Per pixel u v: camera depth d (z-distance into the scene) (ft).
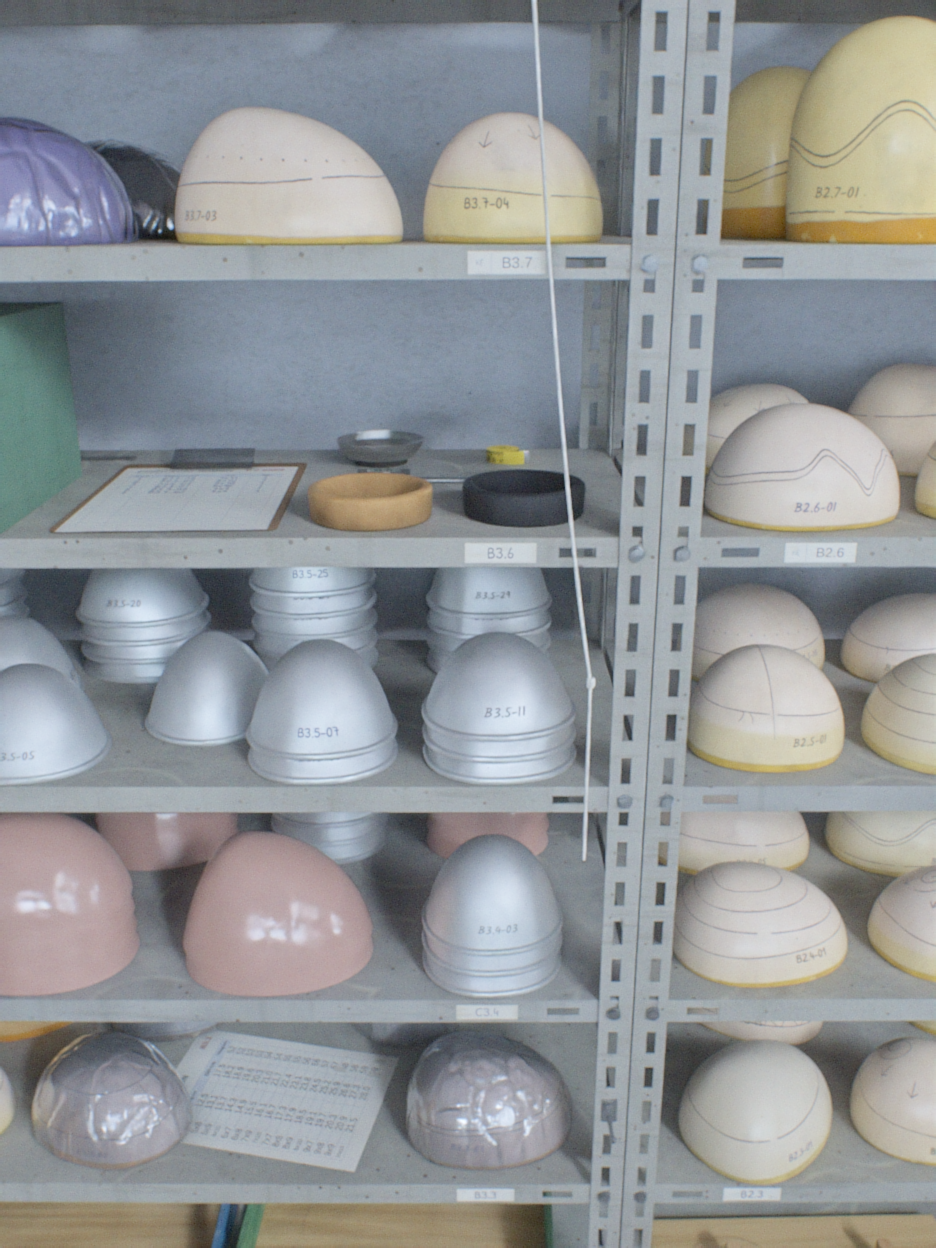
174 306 5.202
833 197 3.509
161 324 5.229
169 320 5.223
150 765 4.149
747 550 5.584
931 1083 4.656
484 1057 4.740
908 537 3.687
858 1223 5.407
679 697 3.866
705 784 4.003
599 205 3.602
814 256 3.397
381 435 4.927
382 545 3.699
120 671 4.880
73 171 3.504
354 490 4.043
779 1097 4.594
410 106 4.921
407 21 4.467
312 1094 5.066
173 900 4.919
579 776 4.063
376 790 3.996
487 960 4.269
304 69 4.872
